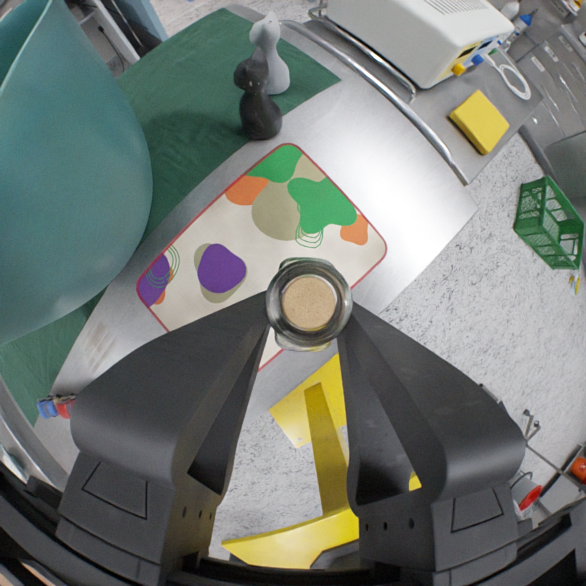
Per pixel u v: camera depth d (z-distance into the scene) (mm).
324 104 256
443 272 1193
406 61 263
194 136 255
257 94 185
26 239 75
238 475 1274
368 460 57
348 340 79
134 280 270
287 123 258
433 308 1209
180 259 267
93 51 75
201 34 234
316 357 285
